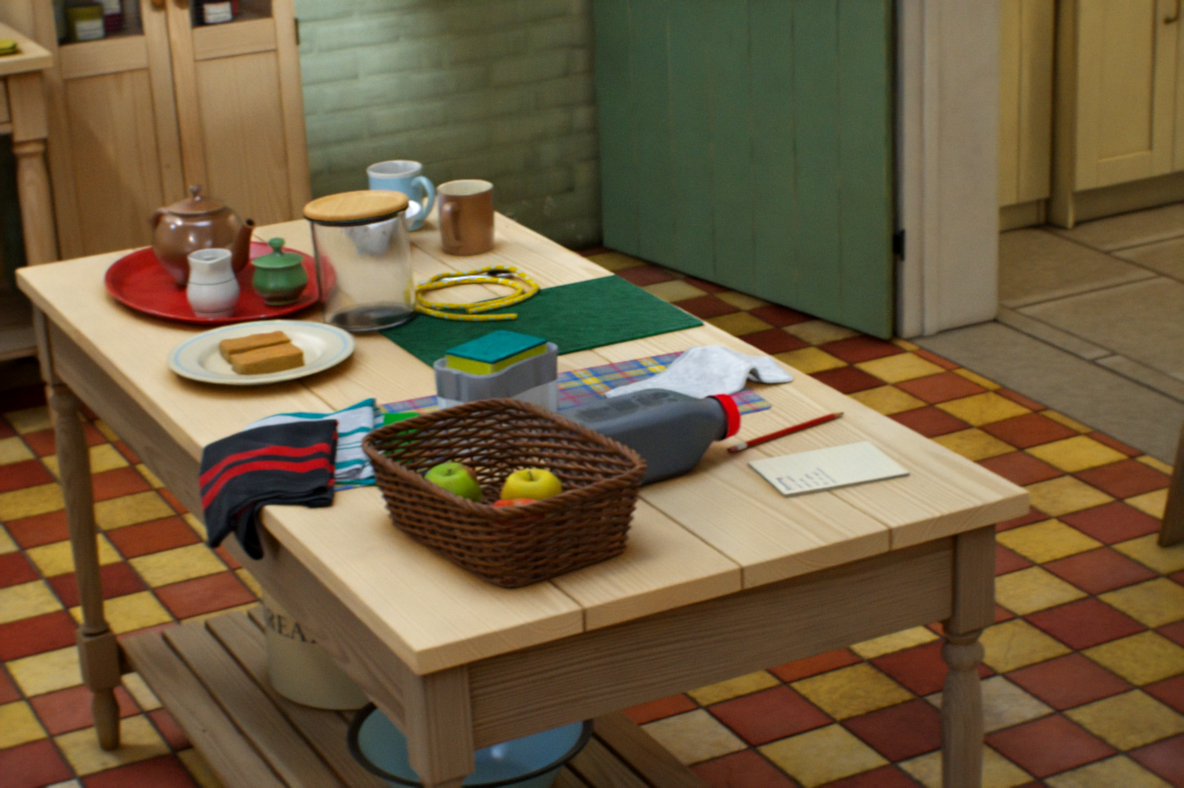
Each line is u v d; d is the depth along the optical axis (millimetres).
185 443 2879
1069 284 5783
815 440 2748
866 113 5289
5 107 4844
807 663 3948
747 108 5613
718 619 2477
